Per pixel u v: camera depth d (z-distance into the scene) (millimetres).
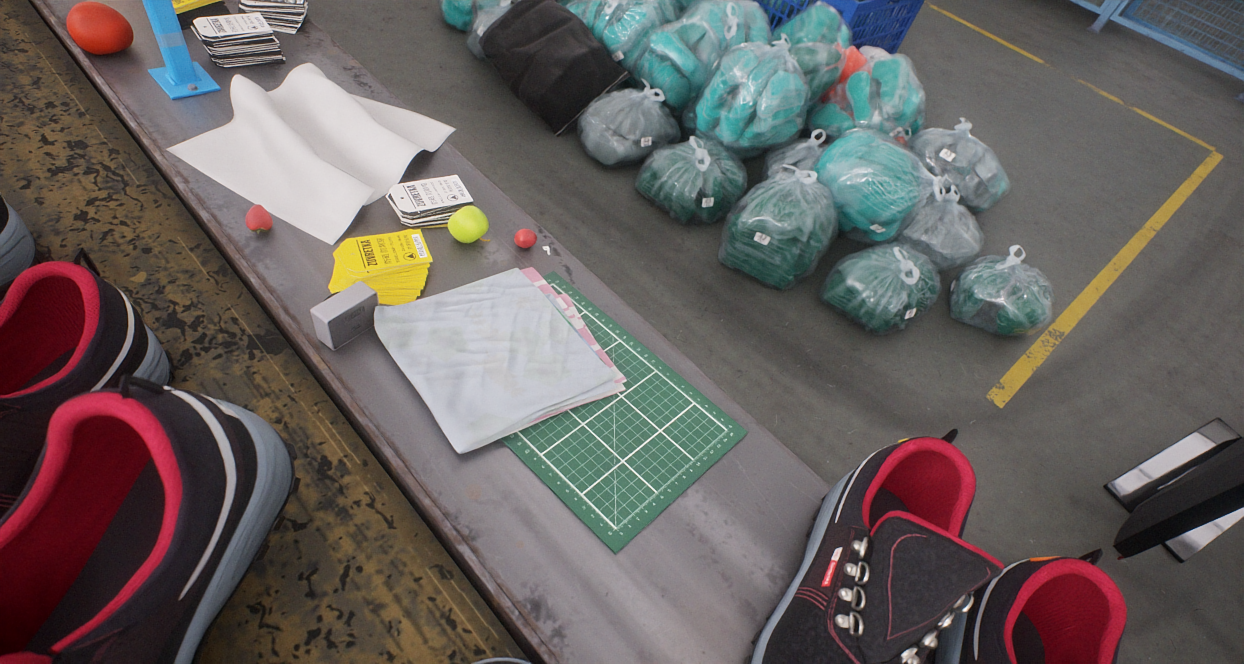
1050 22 3993
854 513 473
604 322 666
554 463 550
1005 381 1815
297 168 692
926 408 1692
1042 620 501
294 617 441
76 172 670
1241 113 3571
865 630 418
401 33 2446
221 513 331
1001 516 1513
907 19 2989
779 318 1811
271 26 914
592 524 521
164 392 320
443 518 493
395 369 586
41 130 700
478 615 464
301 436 527
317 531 481
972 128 2824
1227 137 3304
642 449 575
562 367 608
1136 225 2534
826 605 434
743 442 604
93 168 678
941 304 1986
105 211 643
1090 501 1592
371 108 837
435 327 611
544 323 639
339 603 452
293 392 552
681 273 1858
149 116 748
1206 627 1422
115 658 294
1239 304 2300
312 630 438
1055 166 2735
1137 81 3596
